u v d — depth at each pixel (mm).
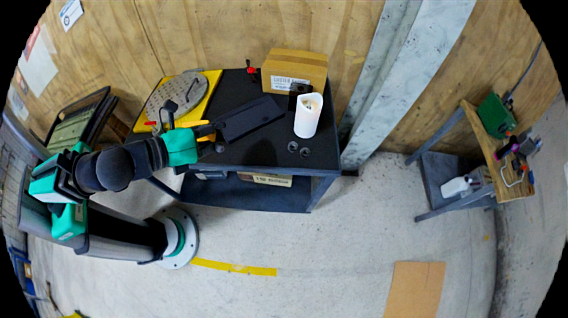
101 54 528
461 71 587
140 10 407
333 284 1056
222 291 1012
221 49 725
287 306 989
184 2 454
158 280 986
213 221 1219
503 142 601
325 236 1201
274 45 717
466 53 470
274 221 1238
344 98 1001
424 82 529
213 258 1107
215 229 1195
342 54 731
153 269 1018
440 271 1024
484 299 753
